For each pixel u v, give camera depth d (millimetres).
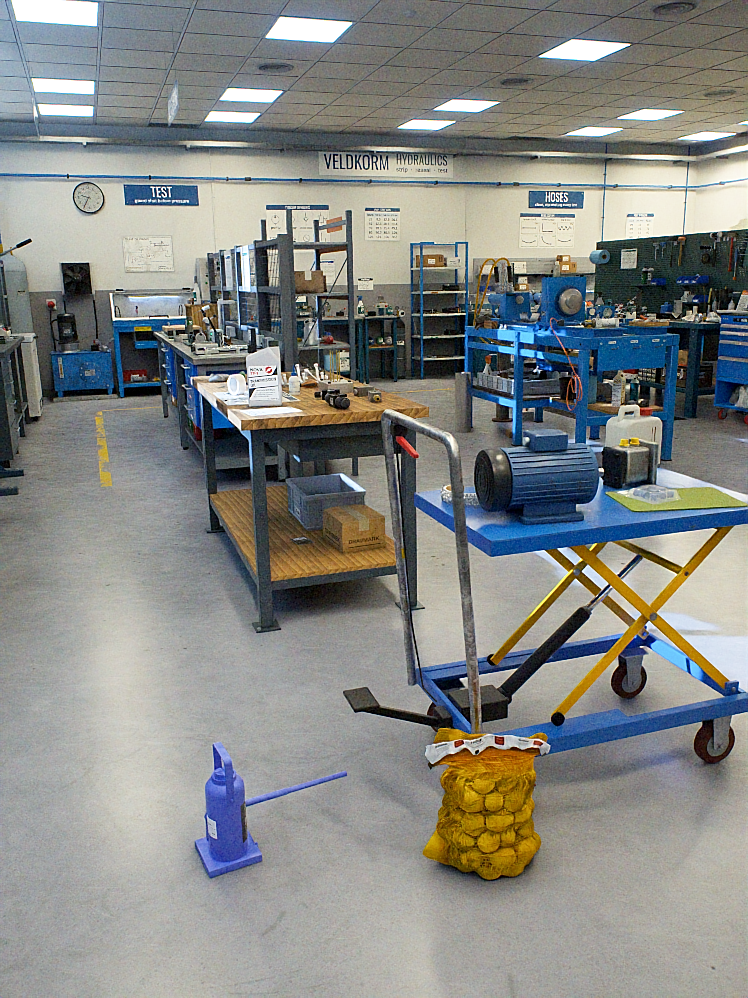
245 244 10966
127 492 5673
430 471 6118
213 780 1978
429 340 12083
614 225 12591
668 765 2401
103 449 7168
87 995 1661
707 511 2170
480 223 11918
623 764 2410
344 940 1787
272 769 2419
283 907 1885
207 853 2039
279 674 3003
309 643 3255
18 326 9866
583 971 1696
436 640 3260
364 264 11526
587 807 2218
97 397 10265
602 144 12227
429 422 8203
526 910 1862
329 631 3362
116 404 9852
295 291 5690
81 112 9297
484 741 1928
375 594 3748
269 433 3213
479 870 1944
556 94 8872
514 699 2793
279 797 2287
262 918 1853
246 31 6431
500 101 9165
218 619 3504
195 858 2051
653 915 1840
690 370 8095
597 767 2398
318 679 2959
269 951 1762
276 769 2418
